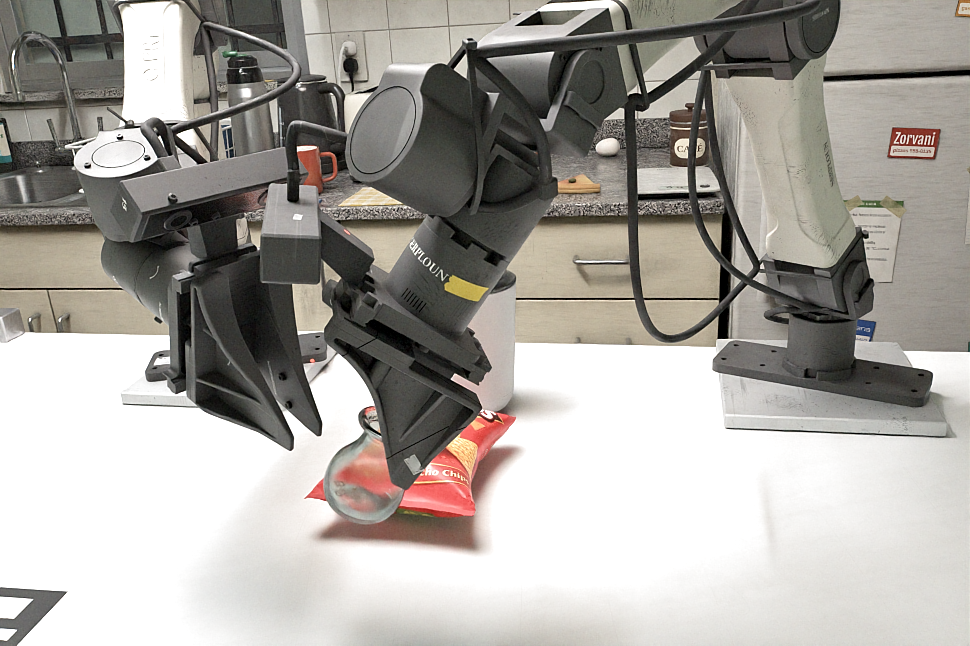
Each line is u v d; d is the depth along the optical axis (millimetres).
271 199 503
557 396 901
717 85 2088
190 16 765
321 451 821
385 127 444
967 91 1421
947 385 870
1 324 1147
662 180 1695
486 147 464
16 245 1906
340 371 997
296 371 584
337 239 490
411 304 499
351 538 685
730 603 587
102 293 1912
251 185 555
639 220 1645
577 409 871
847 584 598
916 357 937
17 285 1943
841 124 1473
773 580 606
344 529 697
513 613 591
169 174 527
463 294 500
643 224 1646
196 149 690
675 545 651
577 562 639
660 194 1626
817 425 794
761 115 697
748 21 427
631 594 601
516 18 532
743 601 588
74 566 672
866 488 707
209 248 566
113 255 624
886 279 1551
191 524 717
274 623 596
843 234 771
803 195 731
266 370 611
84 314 1940
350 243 493
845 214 773
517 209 488
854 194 1510
